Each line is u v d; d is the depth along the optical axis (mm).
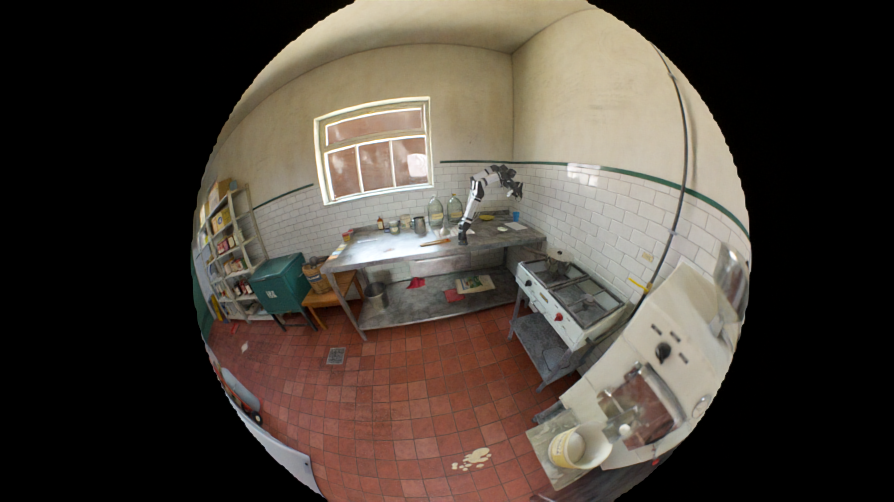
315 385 891
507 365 1272
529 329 1303
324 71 626
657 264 542
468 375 1205
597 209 876
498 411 934
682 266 345
